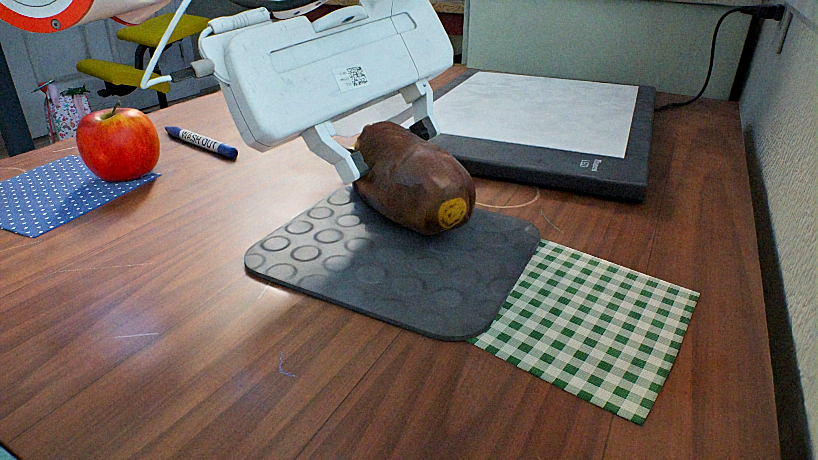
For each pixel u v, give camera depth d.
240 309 0.305
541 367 0.265
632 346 0.279
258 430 0.230
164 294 0.317
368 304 0.304
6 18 0.292
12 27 2.539
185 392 0.249
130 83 2.329
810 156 0.371
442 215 0.331
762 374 0.261
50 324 0.291
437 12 1.850
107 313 0.300
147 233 0.382
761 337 0.286
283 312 0.303
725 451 0.221
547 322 0.297
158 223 0.396
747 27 0.811
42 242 0.370
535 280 0.333
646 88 0.692
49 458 0.215
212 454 0.219
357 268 0.337
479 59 1.042
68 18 0.292
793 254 0.353
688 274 0.341
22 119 1.573
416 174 0.338
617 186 0.425
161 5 0.418
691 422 0.235
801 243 0.341
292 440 0.226
